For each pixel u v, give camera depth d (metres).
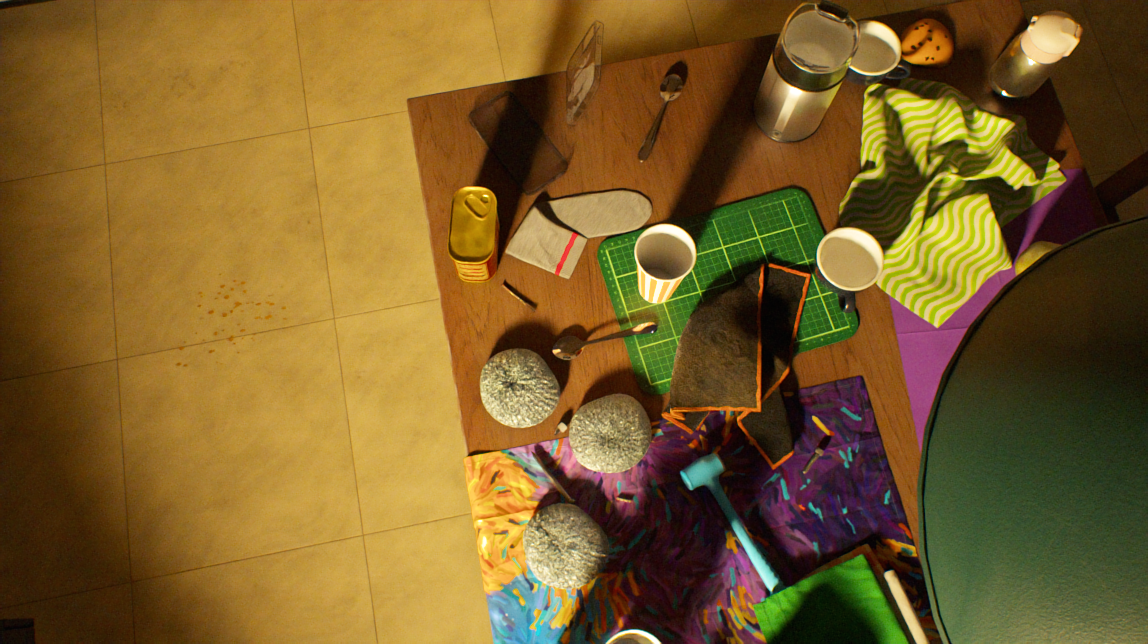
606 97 1.341
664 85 1.341
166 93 2.185
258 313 2.030
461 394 1.215
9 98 2.181
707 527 1.166
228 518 1.904
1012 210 1.288
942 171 1.267
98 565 1.877
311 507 1.910
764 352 1.202
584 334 1.239
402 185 2.118
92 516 1.905
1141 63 2.210
